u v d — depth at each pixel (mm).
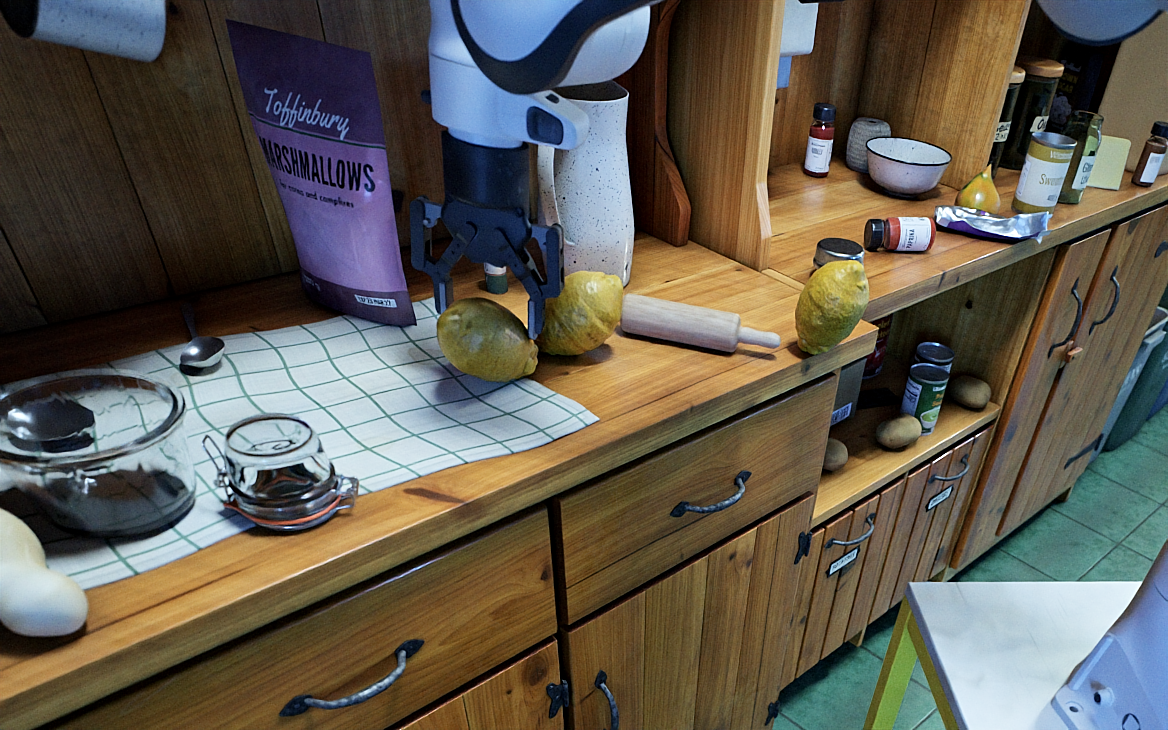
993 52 1393
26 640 592
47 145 804
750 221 1153
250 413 809
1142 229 1766
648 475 940
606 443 843
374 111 811
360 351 911
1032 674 835
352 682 789
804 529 1282
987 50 1397
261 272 998
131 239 890
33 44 761
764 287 1146
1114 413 2609
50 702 580
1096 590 940
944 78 1462
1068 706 799
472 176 741
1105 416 2324
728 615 1254
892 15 1467
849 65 1513
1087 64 1813
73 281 874
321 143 840
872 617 1903
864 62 1537
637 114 1139
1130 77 1682
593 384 918
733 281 1149
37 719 580
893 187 1448
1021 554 2374
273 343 902
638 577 1033
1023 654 854
